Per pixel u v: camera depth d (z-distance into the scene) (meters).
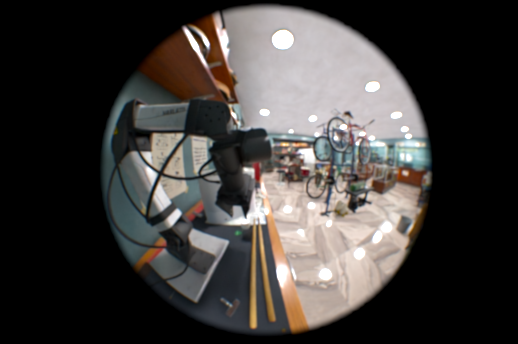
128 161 0.069
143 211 0.152
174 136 0.337
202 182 0.318
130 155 0.071
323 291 0.311
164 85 0.170
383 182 1.594
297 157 4.287
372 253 0.434
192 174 0.520
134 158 0.079
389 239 0.438
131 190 0.119
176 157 0.367
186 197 0.437
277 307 0.073
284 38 0.413
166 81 0.157
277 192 2.653
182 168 0.419
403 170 1.773
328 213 1.410
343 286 0.283
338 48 0.363
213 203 0.339
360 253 0.520
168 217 0.128
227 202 0.187
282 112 2.619
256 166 1.077
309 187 2.963
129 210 0.097
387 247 0.368
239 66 0.857
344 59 0.475
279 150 7.367
